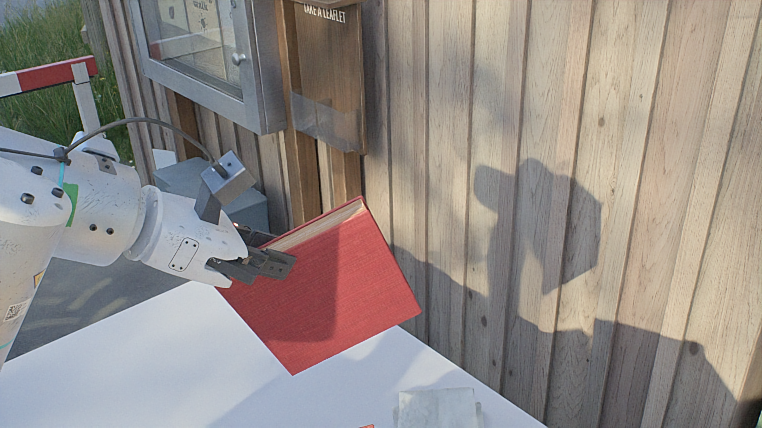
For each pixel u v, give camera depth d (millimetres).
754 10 1042
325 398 1252
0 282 479
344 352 1360
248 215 2285
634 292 1415
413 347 1367
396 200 1941
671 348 1376
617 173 1347
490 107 1543
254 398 1257
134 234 638
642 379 1479
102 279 3173
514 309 1718
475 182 1666
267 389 1277
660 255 1336
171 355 1368
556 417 1738
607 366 1531
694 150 1208
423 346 1369
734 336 1275
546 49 1373
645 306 1406
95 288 3111
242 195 2325
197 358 1358
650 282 1376
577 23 1283
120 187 613
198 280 680
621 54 1252
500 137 1552
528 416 1200
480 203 1679
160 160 2638
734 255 1219
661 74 1206
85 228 592
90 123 3096
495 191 1624
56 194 509
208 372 1322
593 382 1575
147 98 3149
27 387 1300
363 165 2006
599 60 1291
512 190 1561
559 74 1370
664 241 1319
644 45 1197
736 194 1178
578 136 1380
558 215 1482
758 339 1249
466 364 1957
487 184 1637
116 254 622
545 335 1644
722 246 1231
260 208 2308
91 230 593
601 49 1279
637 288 1406
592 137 1362
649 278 1375
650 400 1464
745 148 1139
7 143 556
